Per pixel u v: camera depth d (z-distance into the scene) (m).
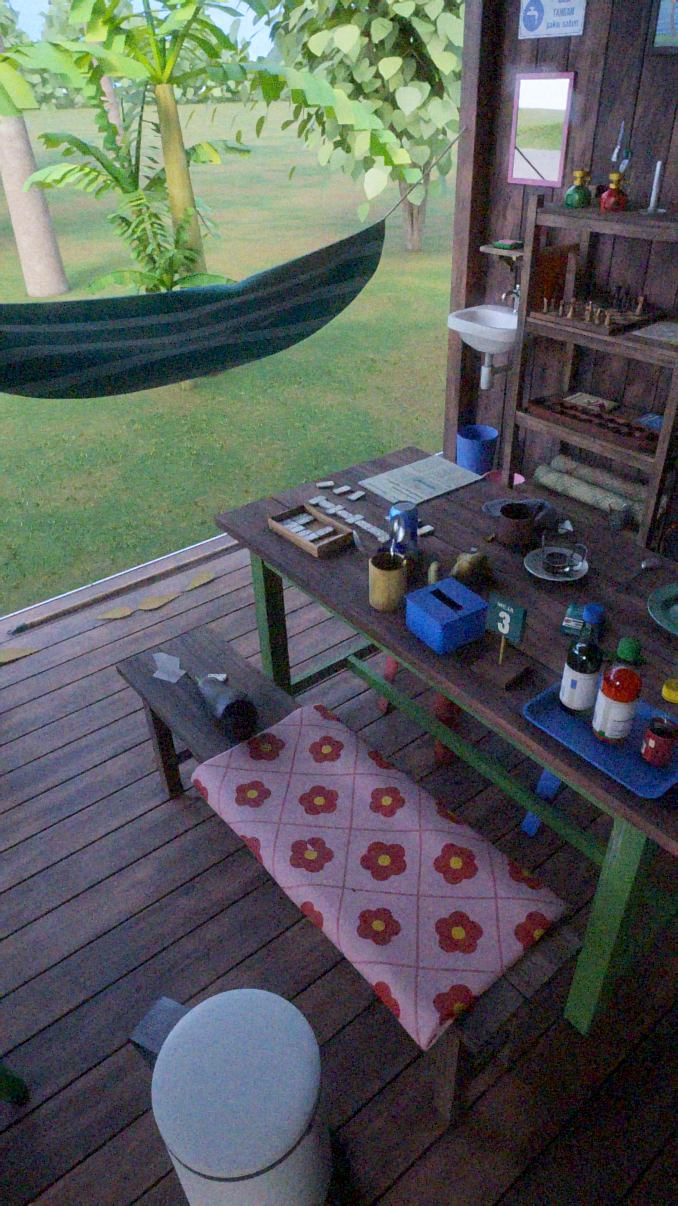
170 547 3.337
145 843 2.042
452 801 2.132
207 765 1.662
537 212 2.748
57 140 4.275
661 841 1.141
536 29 2.883
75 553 3.321
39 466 4.096
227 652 2.004
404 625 1.578
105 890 1.926
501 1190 1.386
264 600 2.061
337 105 4.507
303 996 1.690
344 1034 1.620
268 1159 1.071
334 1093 1.526
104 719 2.446
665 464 2.723
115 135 4.686
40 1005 1.688
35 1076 1.567
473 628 1.503
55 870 1.979
